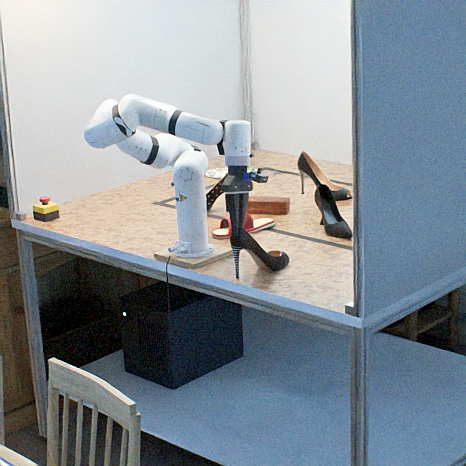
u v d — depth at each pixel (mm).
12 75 3905
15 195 3981
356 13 2742
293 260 3466
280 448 3710
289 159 4677
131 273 4781
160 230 3815
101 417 4476
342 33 4403
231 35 4696
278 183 4325
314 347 4491
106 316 4991
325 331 4642
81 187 4244
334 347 4482
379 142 2891
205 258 3468
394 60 2874
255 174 3212
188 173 3402
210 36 4605
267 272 3372
